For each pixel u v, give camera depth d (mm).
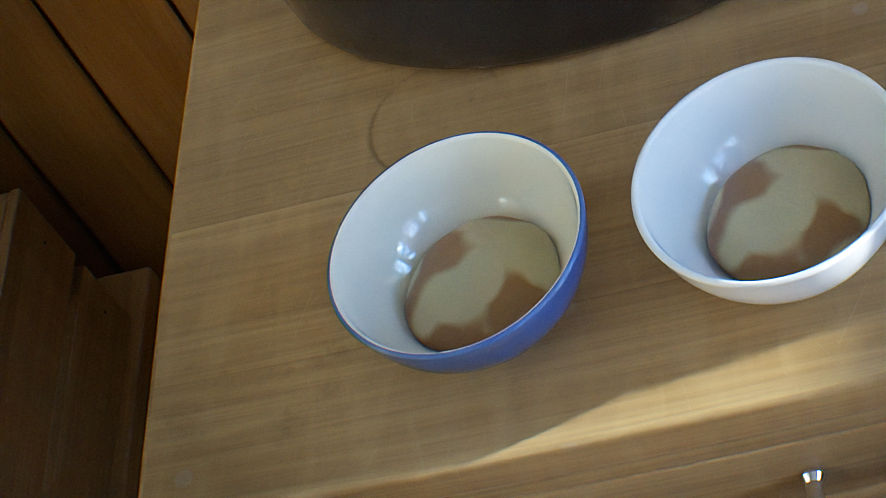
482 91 946
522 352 795
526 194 855
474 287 825
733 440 821
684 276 766
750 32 918
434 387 832
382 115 956
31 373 1237
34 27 1306
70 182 1429
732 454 835
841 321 791
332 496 812
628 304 831
